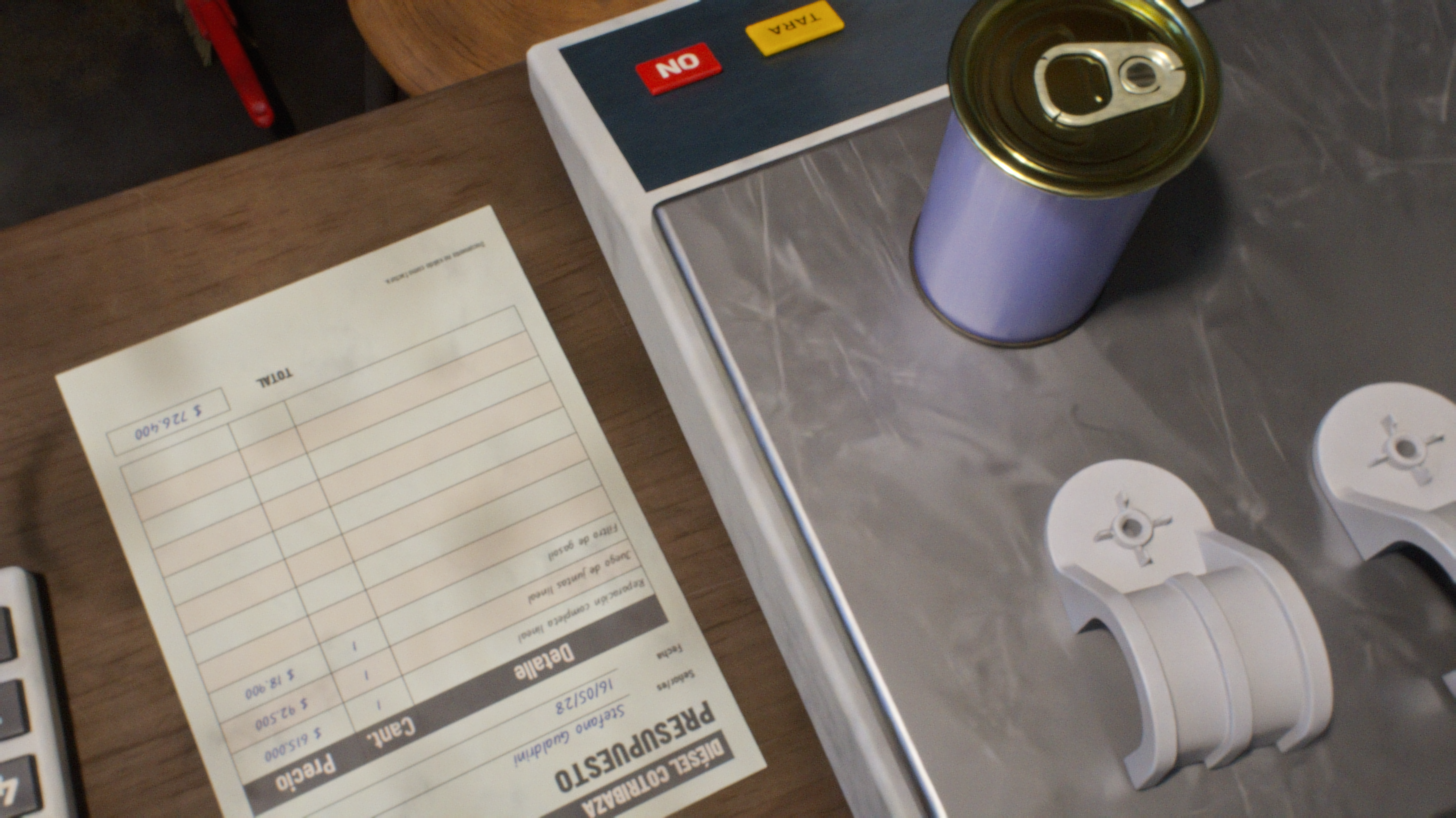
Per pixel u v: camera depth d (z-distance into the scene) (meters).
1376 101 0.495
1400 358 0.466
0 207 1.633
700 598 0.533
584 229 0.580
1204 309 0.470
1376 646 0.436
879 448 0.452
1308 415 0.459
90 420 0.549
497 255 0.575
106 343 0.560
